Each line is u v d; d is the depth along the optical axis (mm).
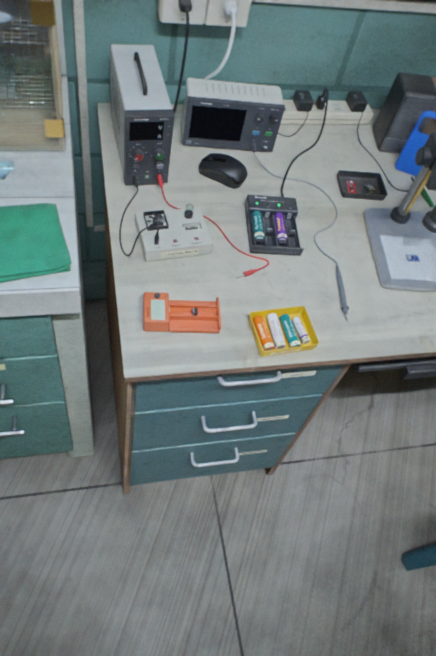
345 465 1657
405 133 1244
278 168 1206
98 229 1564
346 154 1268
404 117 1209
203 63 1207
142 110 984
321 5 1134
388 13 1184
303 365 948
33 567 1383
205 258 1033
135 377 880
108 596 1372
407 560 1501
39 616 1327
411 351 985
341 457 1670
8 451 1389
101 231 1585
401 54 1273
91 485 1515
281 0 1111
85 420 1359
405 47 1260
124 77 1029
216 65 1216
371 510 1593
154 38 1142
